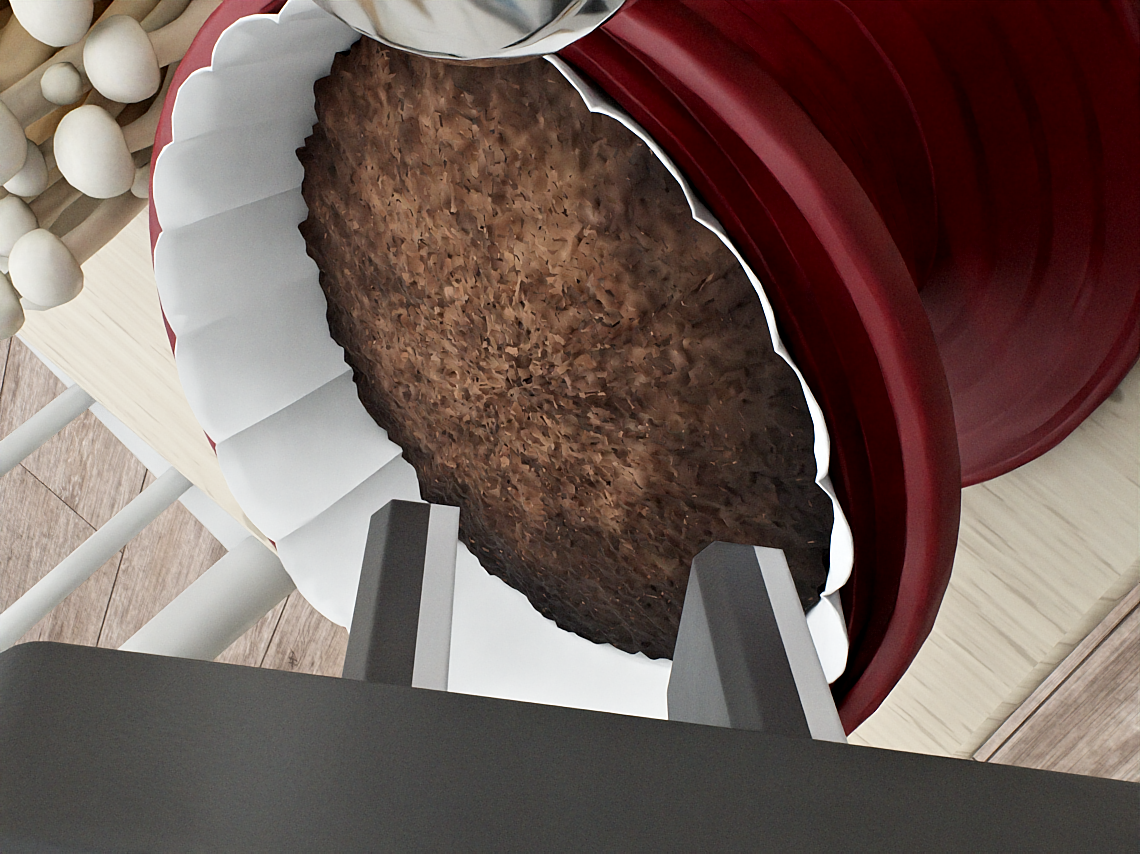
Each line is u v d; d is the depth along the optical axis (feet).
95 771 0.421
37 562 6.622
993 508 1.065
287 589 3.141
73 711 0.439
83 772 0.420
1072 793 0.461
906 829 0.440
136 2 1.156
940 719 1.165
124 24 1.069
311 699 0.454
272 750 0.435
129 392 1.490
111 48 1.064
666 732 0.461
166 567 6.167
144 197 1.146
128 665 0.457
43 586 3.003
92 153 1.071
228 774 0.426
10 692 0.443
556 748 0.450
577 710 0.464
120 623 6.502
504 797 0.431
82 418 6.026
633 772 0.445
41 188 1.128
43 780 0.416
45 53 1.135
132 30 1.067
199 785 0.421
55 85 1.089
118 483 6.089
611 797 0.436
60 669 0.453
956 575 1.103
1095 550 1.040
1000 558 1.079
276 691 0.456
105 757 0.426
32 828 0.402
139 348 1.454
